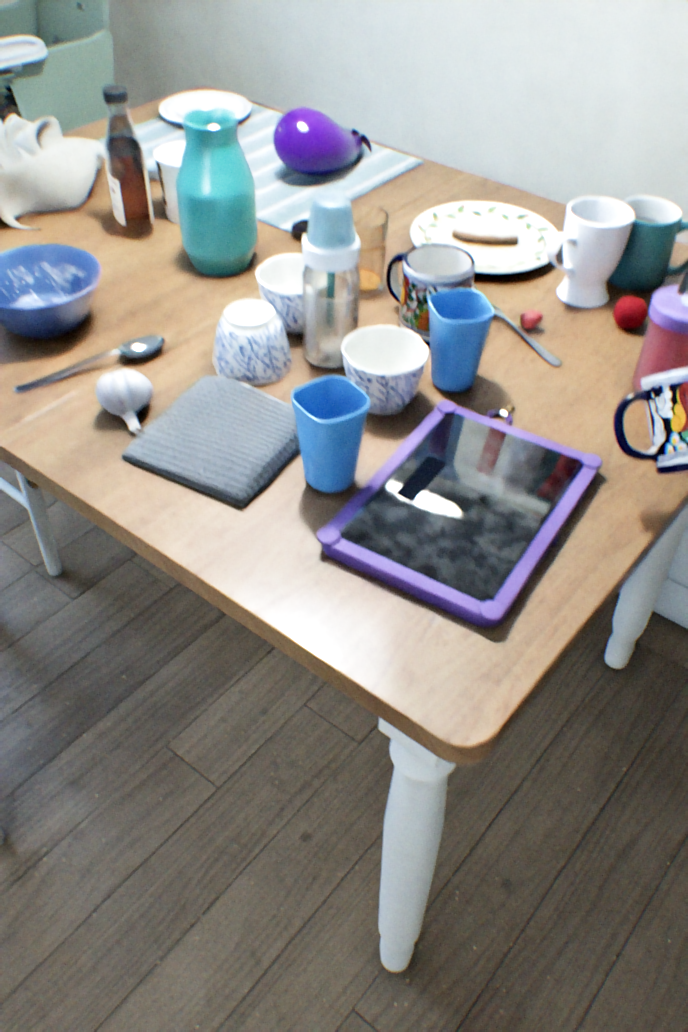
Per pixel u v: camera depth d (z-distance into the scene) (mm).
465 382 1027
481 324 970
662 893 1400
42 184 1296
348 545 837
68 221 1322
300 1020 1260
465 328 968
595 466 922
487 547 838
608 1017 1271
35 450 950
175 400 1017
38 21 2257
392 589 820
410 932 1194
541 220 1319
